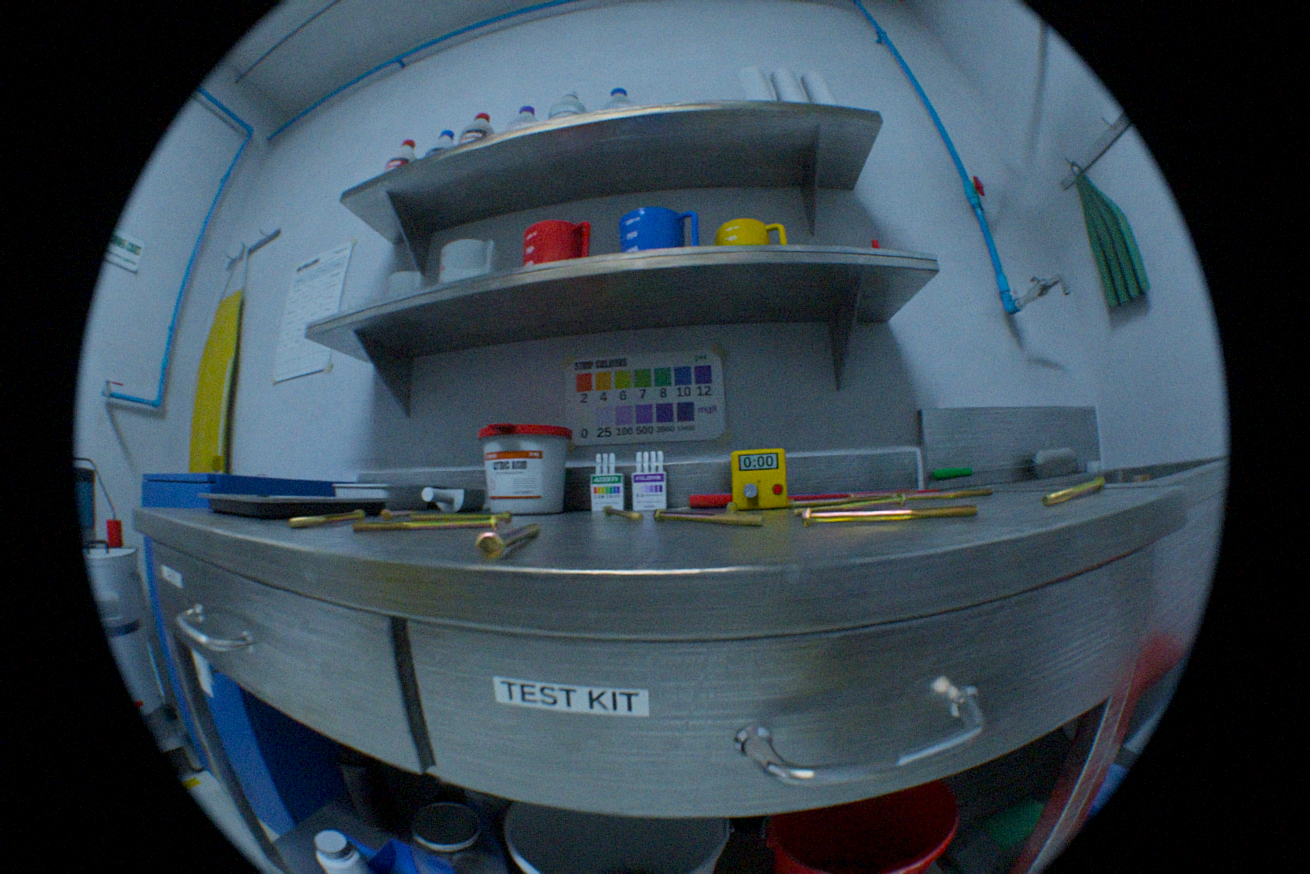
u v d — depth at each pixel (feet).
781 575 0.581
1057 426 2.214
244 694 1.383
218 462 1.689
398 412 2.861
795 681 0.608
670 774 0.611
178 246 2.648
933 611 0.546
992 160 2.525
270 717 1.511
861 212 2.619
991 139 2.542
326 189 3.341
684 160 2.445
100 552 1.227
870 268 1.811
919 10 2.654
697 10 3.051
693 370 2.622
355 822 1.480
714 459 2.573
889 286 1.981
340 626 0.710
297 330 3.106
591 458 2.657
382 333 2.326
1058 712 0.508
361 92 3.585
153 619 2.231
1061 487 1.196
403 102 3.364
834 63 2.794
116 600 1.239
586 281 1.992
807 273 1.920
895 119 2.666
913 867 0.747
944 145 2.593
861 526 0.923
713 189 2.757
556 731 0.642
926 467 2.340
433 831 0.996
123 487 2.106
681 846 1.484
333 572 0.666
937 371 2.455
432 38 3.557
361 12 2.613
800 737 0.594
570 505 2.563
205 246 3.166
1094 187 1.563
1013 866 0.528
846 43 2.814
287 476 2.973
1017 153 2.446
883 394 2.489
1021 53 1.593
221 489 1.558
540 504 2.070
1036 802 1.179
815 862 1.404
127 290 1.915
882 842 1.294
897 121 2.662
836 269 1.856
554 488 2.137
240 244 3.563
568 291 2.088
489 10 3.421
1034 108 1.884
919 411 2.402
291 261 3.275
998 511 0.836
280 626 0.734
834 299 2.205
